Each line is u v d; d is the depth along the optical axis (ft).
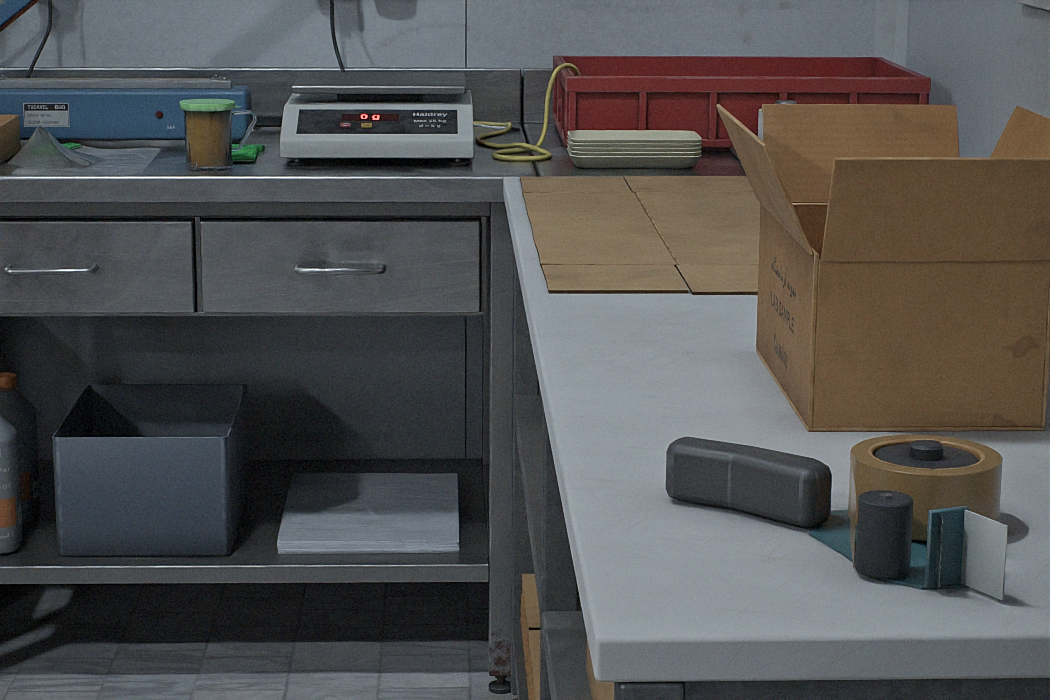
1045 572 4.652
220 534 11.232
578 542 4.853
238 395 12.270
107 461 11.121
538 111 12.754
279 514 12.010
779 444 5.678
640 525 4.971
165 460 11.132
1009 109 10.410
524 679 10.122
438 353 13.170
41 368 13.097
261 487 12.530
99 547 11.223
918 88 11.440
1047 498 5.203
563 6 12.727
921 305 5.737
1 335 13.043
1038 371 5.790
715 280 7.865
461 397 13.237
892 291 5.725
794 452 5.601
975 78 11.073
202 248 10.709
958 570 4.546
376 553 11.336
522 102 12.845
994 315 5.750
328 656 11.853
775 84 11.407
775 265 6.356
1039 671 4.294
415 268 10.772
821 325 5.739
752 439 5.726
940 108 6.745
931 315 5.744
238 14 12.667
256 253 10.725
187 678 11.514
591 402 6.112
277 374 13.161
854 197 5.565
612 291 7.679
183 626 12.303
